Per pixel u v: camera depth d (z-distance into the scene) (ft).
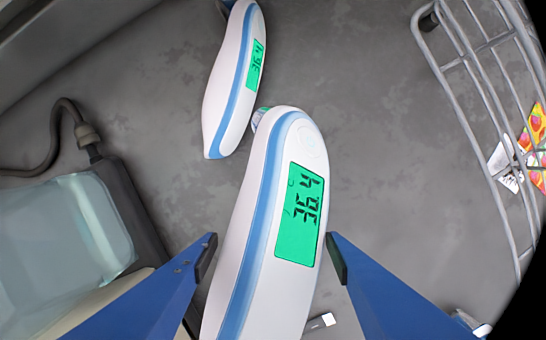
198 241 0.385
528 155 0.652
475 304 0.730
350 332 0.788
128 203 0.796
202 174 0.857
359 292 0.246
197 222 0.859
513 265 0.711
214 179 0.851
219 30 0.851
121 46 0.899
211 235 0.408
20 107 0.961
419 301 0.211
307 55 0.812
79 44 0.859
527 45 0.362
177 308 0.257
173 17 0.873
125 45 0.897
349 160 0.794
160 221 0.876
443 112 0.754
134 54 0.892
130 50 0.894
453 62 0.688
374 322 0.201
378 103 0.782
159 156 0.878
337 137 0.799
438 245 0.753
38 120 0.947
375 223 0.782
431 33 0.759
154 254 0.786
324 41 0.805
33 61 0.809
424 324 0.182
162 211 0.876
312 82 0.810
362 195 0.788
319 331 0.802
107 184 0.797
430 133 0.760
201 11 0.860
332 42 0.802
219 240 0.848
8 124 0.969
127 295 0.251
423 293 0.757
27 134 0.955
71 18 0.733
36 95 0.950
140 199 0.887
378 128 0.782
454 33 0.748
